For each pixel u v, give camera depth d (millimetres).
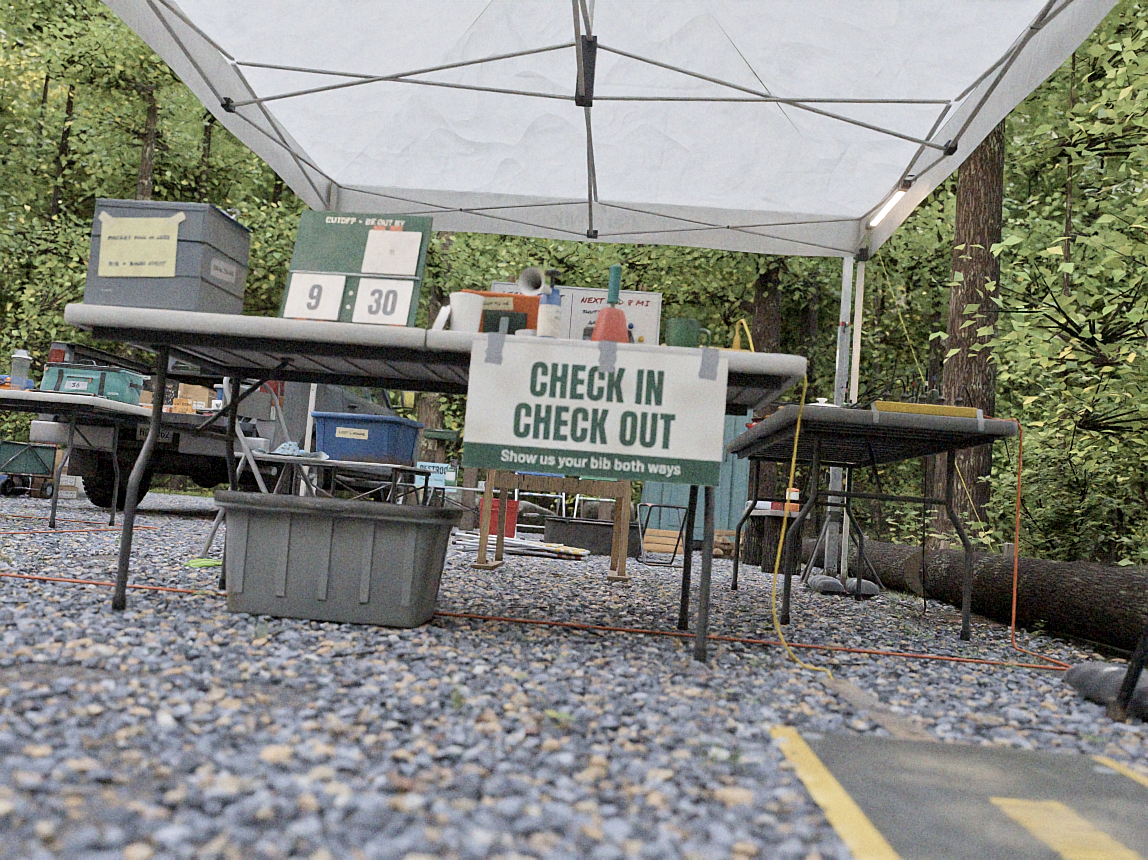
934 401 3353
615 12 4298
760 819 1070
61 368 5583
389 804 1021
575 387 2204
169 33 3470
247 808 963
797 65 4149
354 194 5365
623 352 2206
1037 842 1048
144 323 2272
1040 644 3269
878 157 4514
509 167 5114
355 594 2370
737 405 2860
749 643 2611
